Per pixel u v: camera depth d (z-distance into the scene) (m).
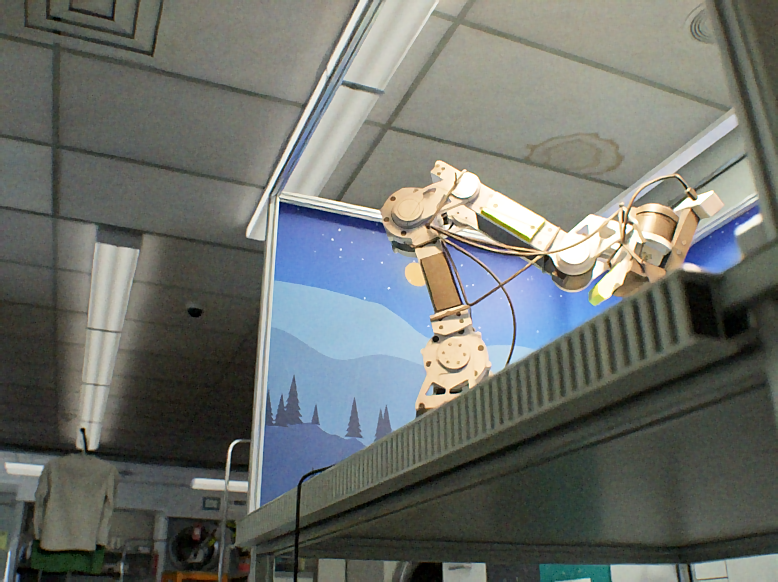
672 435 0.653
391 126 2.880
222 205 3.415
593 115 2.816
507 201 1.028
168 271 4.037
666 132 2.912
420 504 0.770
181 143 2.972
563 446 0.522
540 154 3.055
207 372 5.635
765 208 0.374
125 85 2.645
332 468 0.853
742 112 0.398
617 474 0.819
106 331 4.623
